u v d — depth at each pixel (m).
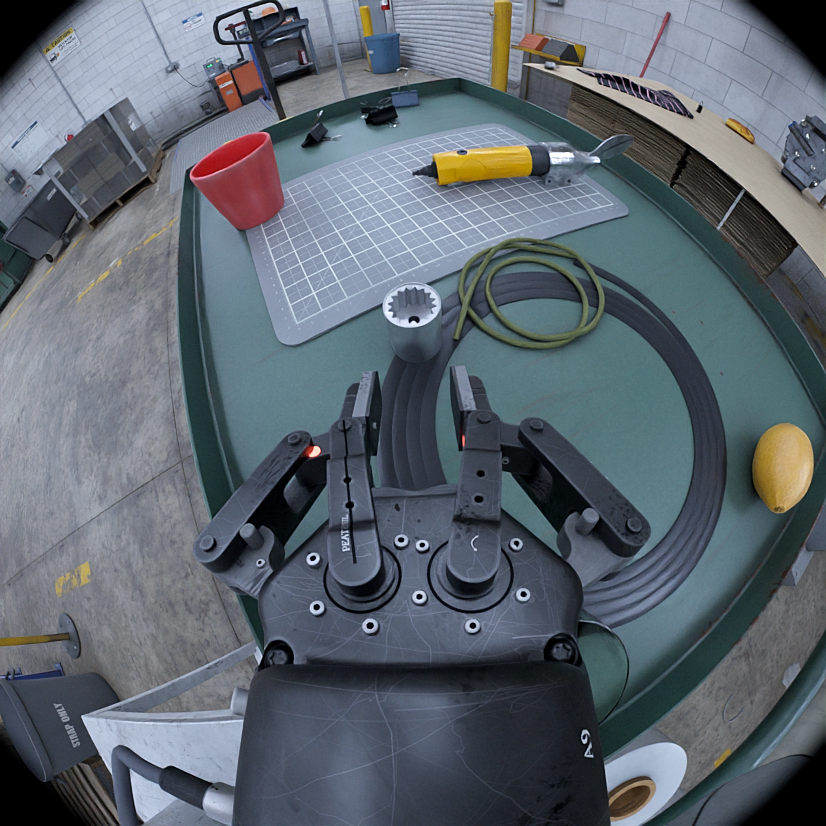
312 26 2.678
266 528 0.090
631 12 0.661
